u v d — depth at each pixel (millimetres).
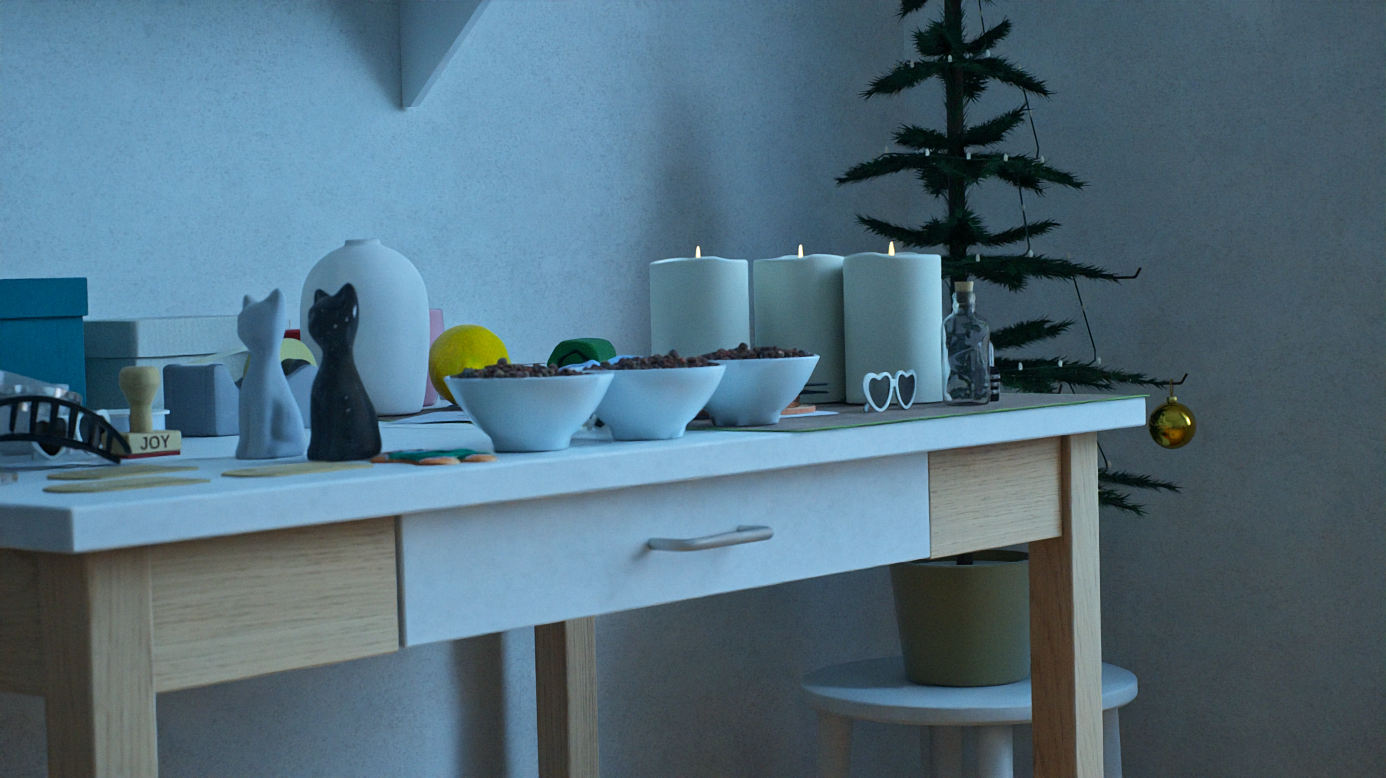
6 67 2169
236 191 2357
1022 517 2123
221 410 1961
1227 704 2897
